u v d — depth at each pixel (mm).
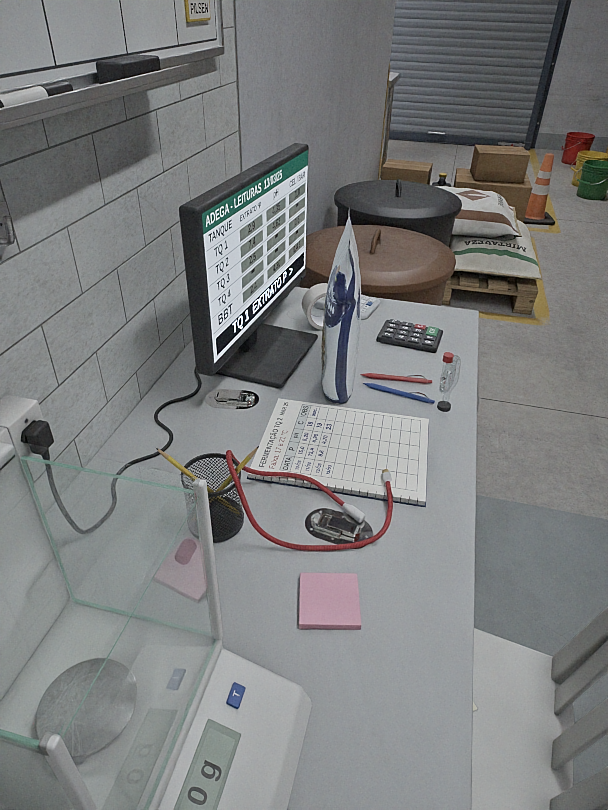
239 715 558
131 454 944
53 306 779
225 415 1037
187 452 952
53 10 668
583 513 1873
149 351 1074
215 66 1148
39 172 710
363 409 1063
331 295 960
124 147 882
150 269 1026
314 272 1693
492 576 1661
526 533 1797
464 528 833
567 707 905
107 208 865
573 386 2480
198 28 1020
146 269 1011
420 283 1644
